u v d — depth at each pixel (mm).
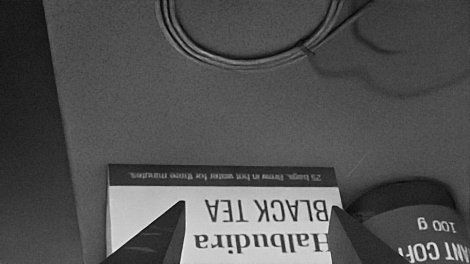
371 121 419
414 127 431
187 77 366
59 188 548
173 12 325
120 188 410
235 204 423
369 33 359
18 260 516
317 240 425
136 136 398
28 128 567
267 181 436
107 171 421
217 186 426
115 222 399
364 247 187
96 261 506
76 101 368
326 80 384
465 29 367
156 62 353
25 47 602
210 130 404
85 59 345
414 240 448
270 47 357
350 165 454
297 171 445
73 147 398
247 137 414
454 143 451
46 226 532
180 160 423
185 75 364
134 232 399
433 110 420
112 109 377
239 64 359
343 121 415
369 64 378
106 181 429
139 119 387
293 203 433
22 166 551
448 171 478
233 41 349
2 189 539
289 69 372
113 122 386
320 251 422
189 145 412
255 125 406
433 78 396
